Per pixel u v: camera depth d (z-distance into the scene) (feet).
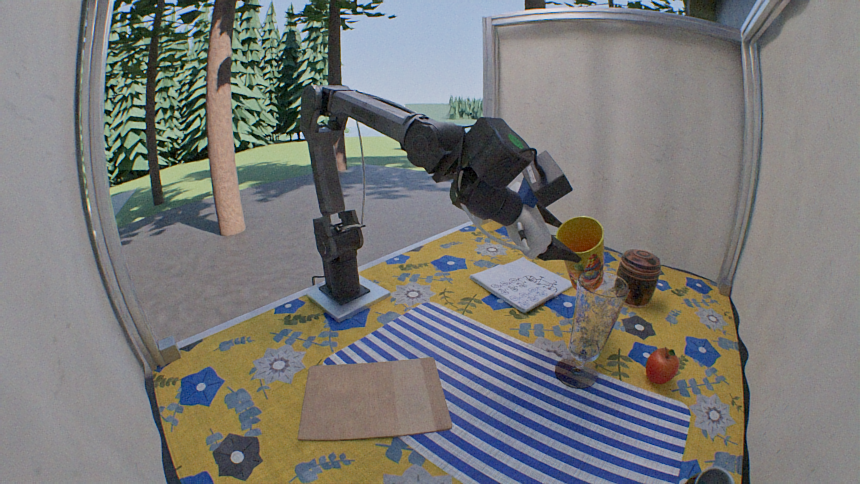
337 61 22.664
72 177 0.677
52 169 0.460
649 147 2.409
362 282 2.367
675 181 2.340
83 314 0.585
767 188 1.367
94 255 0.912
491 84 3.186
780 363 0.712
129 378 0.892
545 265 2.701
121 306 1.074
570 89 2.791
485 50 3.078
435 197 16.343
